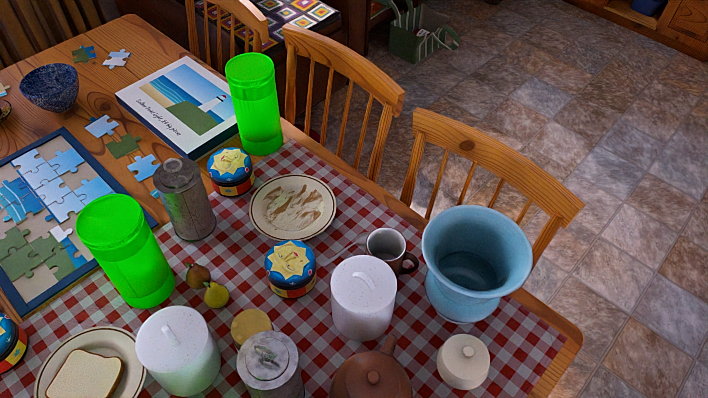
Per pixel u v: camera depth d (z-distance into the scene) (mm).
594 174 2279
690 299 1875
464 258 1022
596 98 2630
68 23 2140
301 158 1260
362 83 1300
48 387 856
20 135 1297
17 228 1097
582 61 2840
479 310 912
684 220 2119
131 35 1597
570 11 3189
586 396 1638
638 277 1934
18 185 1177
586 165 2314
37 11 2032
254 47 1466
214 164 1139
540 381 915
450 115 2514
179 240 1096
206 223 1078
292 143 1294
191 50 1732
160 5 1989
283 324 976
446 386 906
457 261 1027
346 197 1183
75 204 1144
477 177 2251
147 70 1481
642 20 2985
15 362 899
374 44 2894
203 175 1219
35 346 933
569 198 999
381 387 778
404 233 1120
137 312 984
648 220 2115
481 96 2615
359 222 1137
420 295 1023
